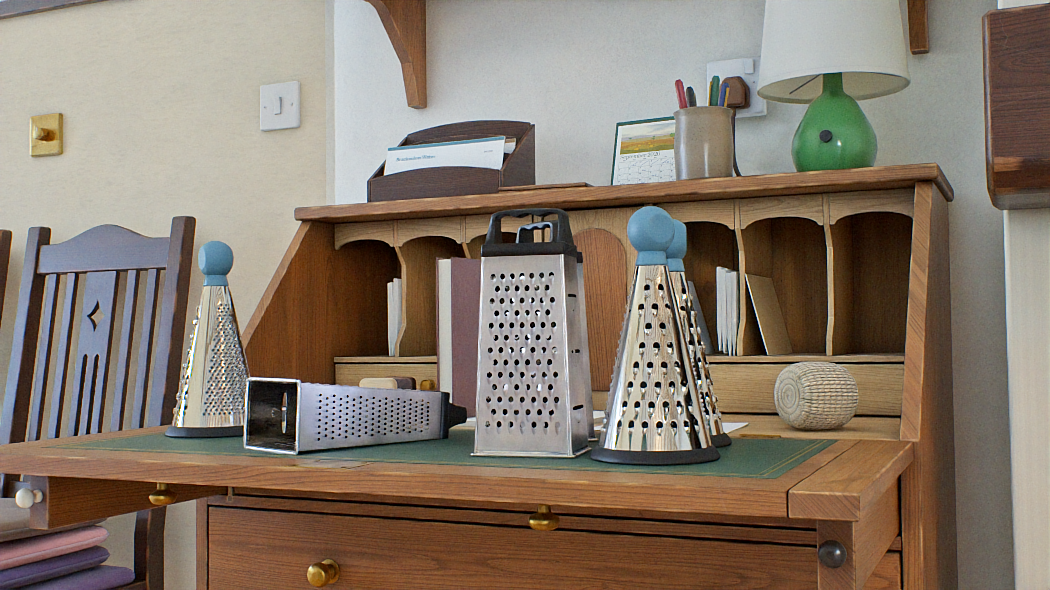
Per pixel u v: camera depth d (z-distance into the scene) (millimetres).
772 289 1633
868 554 917
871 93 1579
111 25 2268
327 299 1740
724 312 1510
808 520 1151
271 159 2092
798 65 1438
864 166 1467
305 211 1700
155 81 2216
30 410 2333
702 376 1084
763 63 1502
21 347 2191
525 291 1019
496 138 1709
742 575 1178
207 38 2164
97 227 2169
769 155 1703
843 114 1466
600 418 1379
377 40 2002
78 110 2300
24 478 2142
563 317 1008
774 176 1404
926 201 1318
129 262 2116
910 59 1621
